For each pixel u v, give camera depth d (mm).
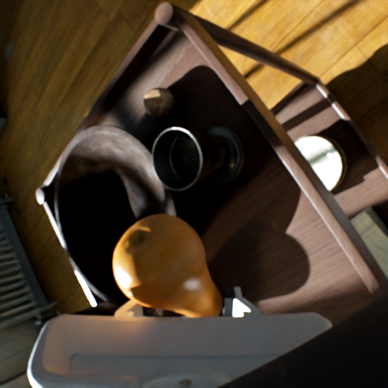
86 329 220
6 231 2352
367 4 881
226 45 519
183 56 434
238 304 261
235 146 406
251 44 566
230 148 398
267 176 387
